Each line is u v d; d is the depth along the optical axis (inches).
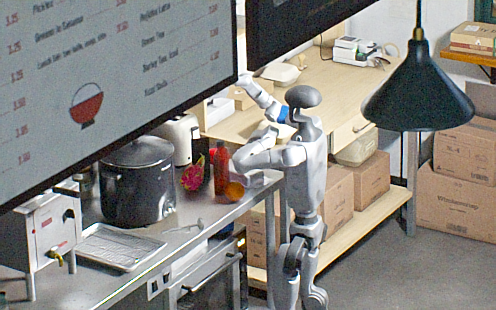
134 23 113.41
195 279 219.07
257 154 217.22
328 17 139.08
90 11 108.57
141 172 210.70
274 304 227.14
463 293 264.42
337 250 260.93
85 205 221.88
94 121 111.30
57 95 107.04
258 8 128.29
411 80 127.87
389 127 127.15
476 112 287.41
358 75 269.24
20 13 102.06
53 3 104.86
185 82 120.71
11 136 103.52
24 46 103.02
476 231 283.09
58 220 195.09
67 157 109.29
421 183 286.63
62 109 107.80
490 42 269.75
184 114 234.94
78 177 222.82
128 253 206.59
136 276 200.26
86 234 210.82
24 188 105.71
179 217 216.83
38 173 106.75
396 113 127.25
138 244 209.06
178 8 118.03
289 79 263.83
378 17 293.56
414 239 284.86
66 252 206.56
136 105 115.50
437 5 285.02
